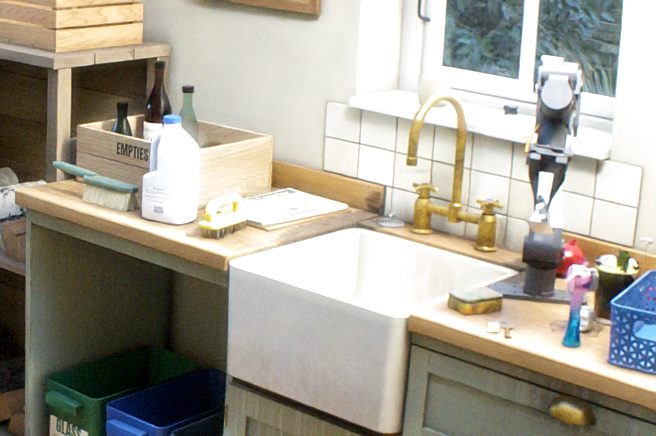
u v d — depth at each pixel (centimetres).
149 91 391.5
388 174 339.4
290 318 295.1
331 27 345.6
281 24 357.6
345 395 287.4
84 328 385.5
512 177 312.7
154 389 372.7
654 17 279.3
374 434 321.3
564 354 250.8
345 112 346.1
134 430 351.3
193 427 350.0
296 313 293.5
